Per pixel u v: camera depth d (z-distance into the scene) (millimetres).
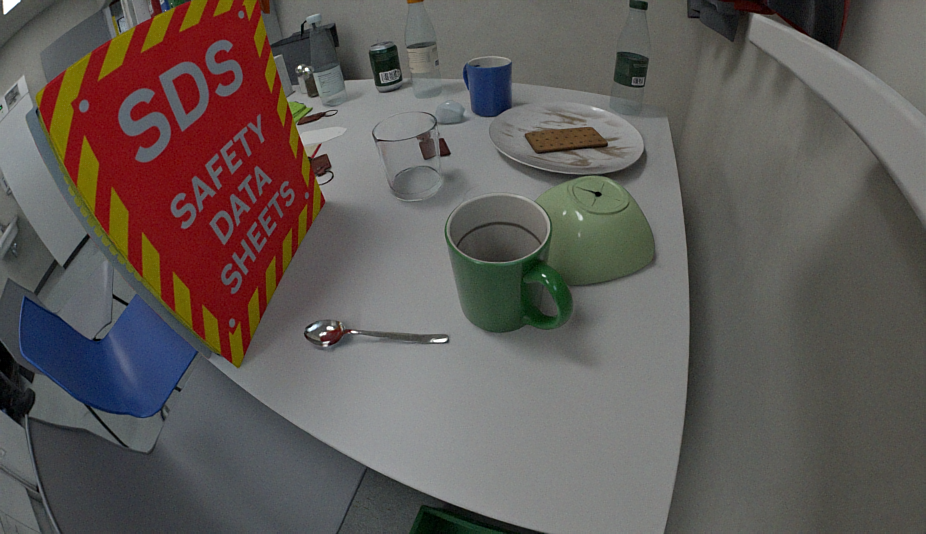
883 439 96
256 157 297
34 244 1277
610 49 924
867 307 162
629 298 316
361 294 338
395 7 1031
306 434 487
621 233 308
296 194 377
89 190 115
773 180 381
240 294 287
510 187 442
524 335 298
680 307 304
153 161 171
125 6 1150
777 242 354
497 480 216
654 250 335
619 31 868
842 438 145
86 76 88
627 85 543
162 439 420
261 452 462
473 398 262
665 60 875
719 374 445
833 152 230
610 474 211
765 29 135
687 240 806
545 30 954
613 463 216
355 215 423
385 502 764
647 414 239
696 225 749
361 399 263
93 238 147
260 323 316
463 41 1073
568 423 242
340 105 703
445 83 733
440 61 1160
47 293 1351
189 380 520
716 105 666
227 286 268
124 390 480
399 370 281
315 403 259
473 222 292
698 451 416
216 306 253
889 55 103
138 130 150
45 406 687
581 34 923
